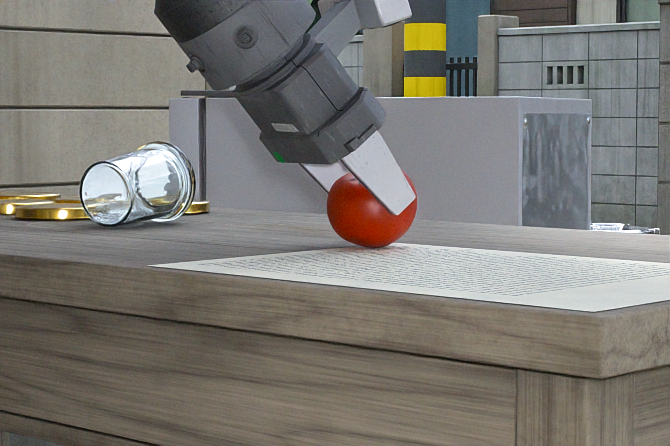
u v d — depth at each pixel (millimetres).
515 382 820
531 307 785
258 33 1033
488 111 1856
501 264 1000
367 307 851
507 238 1215
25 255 1072
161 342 1015
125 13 3236
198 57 1052
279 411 943
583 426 789
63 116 3135
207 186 1981
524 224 1885
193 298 949
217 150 1974
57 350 1092
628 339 765
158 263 1015
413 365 868
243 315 919
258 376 954
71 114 3149
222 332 974
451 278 916
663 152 5288
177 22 1038
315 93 1053
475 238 1215
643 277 921
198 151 1983
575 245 1151
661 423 853
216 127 1972
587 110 2263
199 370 991
